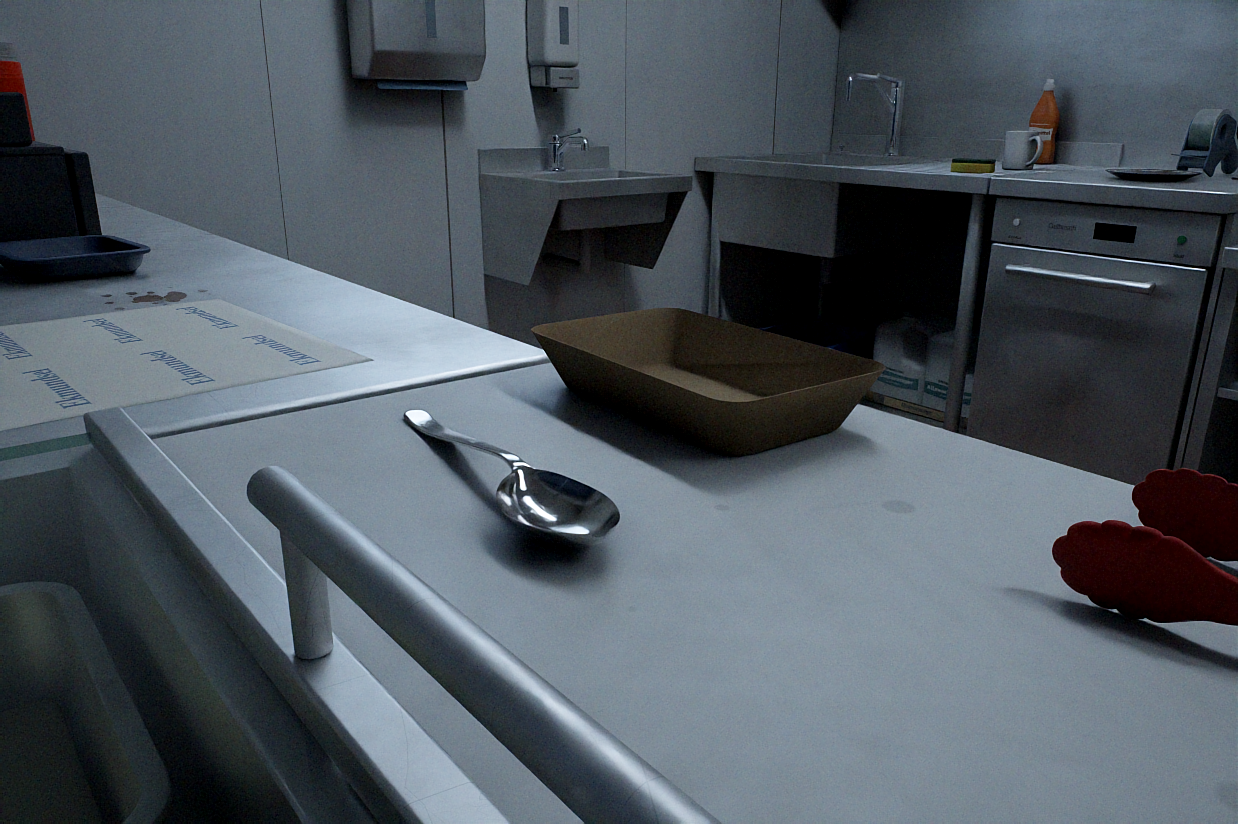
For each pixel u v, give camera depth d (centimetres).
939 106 288.0
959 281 294.7
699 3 270.6
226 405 47.6
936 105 288.7
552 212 218.0
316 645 23.0
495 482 38.2
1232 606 26.2
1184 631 27.6
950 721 23.5
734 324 52.1
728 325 52.5
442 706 23.9
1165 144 240.9
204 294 75.2
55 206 92.3
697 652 26.4
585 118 256.1
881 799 20.8
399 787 18.8
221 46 194.8
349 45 211.2
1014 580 30.6
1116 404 201.6
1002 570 31.2
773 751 22.4
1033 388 215.6
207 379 52.0
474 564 31.4
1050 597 29.5
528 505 34.7
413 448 41.9
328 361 55.8
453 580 30.3
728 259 304.9
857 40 306.0
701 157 282.3
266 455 40.9
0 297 73.4
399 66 208.3
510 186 228.9
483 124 237.2
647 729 23.1
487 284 250.0
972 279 225.1
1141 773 21.7
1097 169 239.9
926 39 286.9
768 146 303.2
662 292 290.3
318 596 22.7
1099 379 203.3
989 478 39.0
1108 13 245.3
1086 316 202.8
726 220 284.9
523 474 35.4
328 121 212.6
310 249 217.5
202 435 43.3
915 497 37.0
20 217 90.7
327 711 21.2
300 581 22.3
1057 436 213.4
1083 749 22.5
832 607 28.8
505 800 20.7
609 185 222.3
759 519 34.9
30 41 174.3
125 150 188.7
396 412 46.8
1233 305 181.2
